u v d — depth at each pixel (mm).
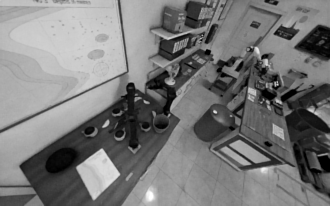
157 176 1635
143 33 1083
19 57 511
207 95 3178
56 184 761
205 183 1704
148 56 1353
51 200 709
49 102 715
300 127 2136
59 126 888
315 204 1836
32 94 623
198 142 2138
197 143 2120
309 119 2377
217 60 4499
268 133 1474
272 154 1328
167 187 1573
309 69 3189
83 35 669
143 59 1305
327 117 3746
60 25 564
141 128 1115
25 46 508
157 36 1285
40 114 729
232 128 2482
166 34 1112
